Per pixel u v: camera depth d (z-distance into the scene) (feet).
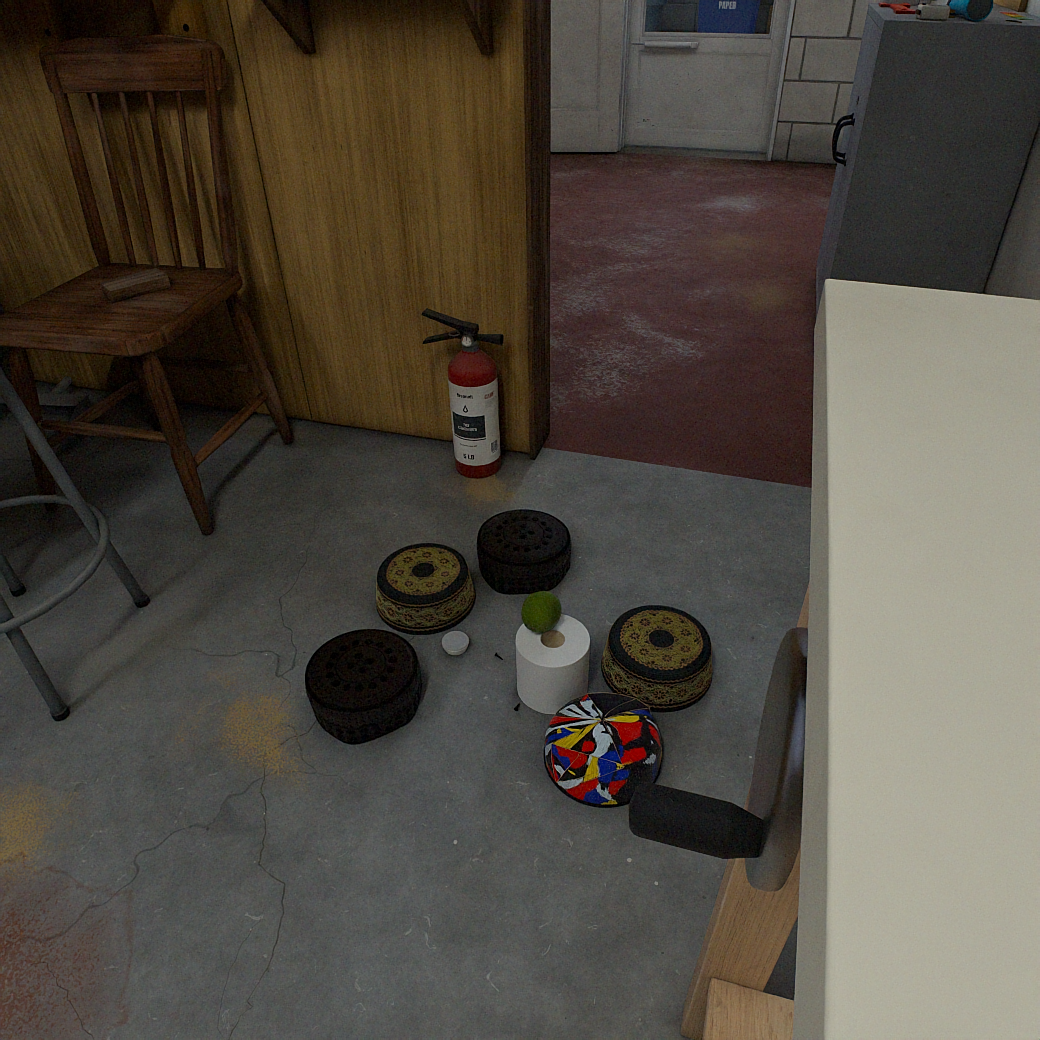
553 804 3.655
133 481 5.941
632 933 3.165
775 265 9.466
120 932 3.196
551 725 3.805
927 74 5.833
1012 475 0.830
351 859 3.452
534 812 3.624
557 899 3.288
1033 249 5.555
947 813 0.513
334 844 3.512
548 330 5.762
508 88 4.514
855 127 6.776
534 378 5.613
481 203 4.984
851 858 0.490
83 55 4.878
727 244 10.134
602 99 13.926
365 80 4.731
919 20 5.700
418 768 3.831
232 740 3.979
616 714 3.779
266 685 4.278
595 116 14.114
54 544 5.331
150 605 4.815
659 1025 2.885
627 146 15.032
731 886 2.128
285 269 5.733
